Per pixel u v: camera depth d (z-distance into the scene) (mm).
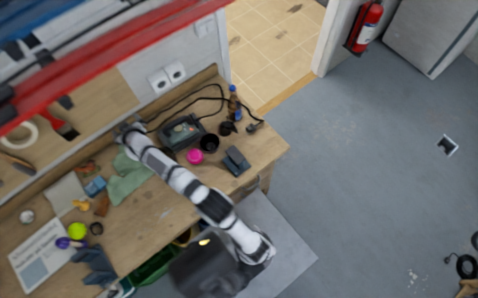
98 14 730
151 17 714
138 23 703
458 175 2013
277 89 2368
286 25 2675
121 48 664
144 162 695
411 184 1998
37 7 474
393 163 2069
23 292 961
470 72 2416
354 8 1832
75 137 1059
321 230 1885
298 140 2166
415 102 2287
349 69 2439
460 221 1871
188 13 724
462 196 1945
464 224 1861
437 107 2263
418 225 1875
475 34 2057
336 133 2184
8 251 1026
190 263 425
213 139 1181
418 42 2211
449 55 2049
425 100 2294
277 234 1131
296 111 2274
